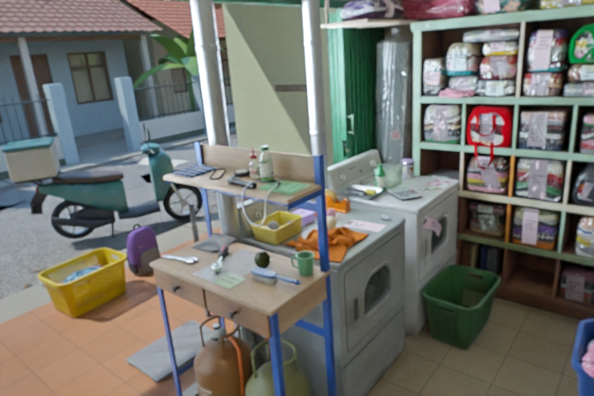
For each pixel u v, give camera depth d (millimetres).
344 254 2125
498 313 3143
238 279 1863
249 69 4728
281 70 4461
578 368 1802
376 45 3551
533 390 2439
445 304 2709
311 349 2315
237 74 4860
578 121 2761
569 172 2771
